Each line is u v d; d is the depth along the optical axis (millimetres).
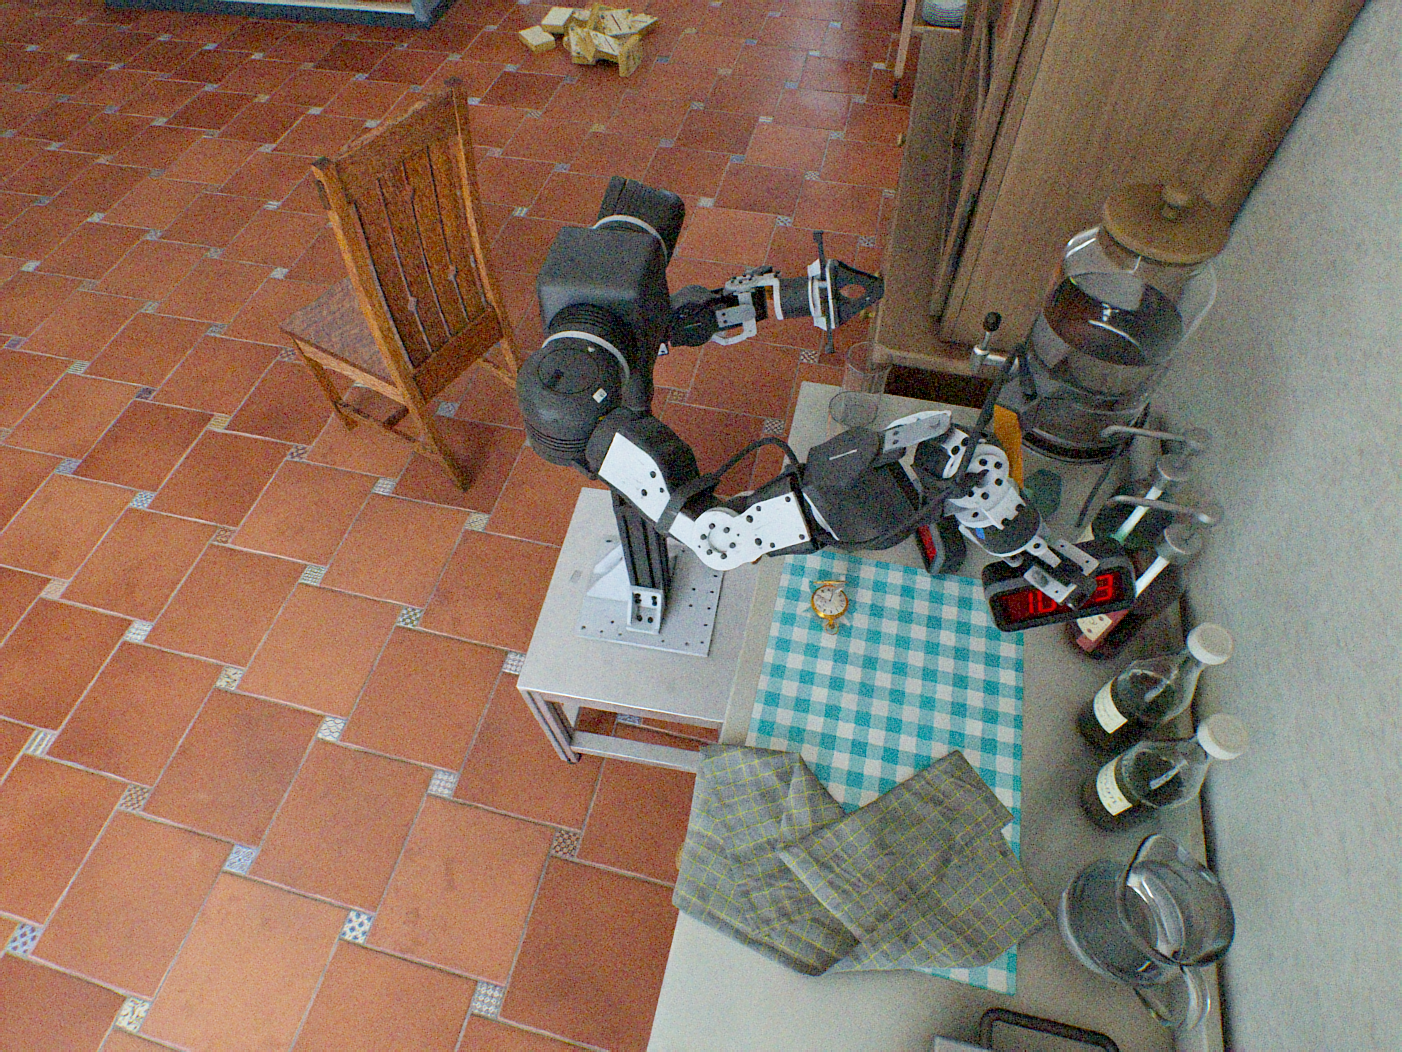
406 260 1671
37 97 3540
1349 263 736
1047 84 893
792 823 840
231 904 1592
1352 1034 556
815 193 2949
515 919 1570
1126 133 916
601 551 1499
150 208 2998
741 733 911
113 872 1630
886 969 763
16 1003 1492
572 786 1720
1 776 1749
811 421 1180
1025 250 1076
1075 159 956
